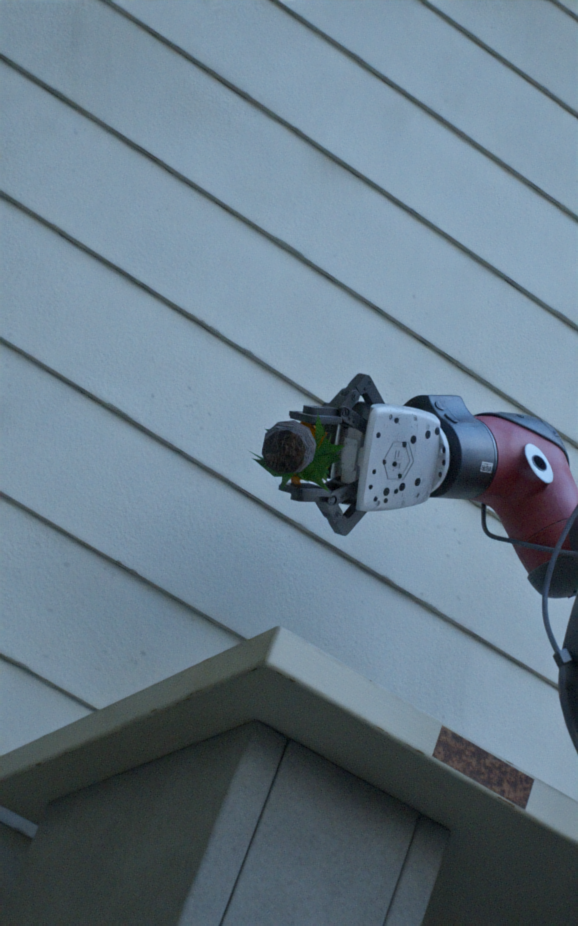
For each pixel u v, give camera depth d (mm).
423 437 1877
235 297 2184
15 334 2018
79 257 2097
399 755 1424
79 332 2062
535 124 2529
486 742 2172
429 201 2382
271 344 2188
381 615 2156
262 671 1379
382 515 2197
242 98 2286
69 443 2016
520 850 1503
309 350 2215
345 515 1863
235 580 2067
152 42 2242
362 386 1838
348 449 1852
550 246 2471
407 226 2357
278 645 1378
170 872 1423
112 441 2045
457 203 2407
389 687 2126
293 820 1437
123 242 2126
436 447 1893
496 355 2361
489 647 2223
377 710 1404
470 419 1945
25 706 1897
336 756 1462
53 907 1593
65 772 1683
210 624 2040
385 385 2258
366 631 2137
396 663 2143
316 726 1428
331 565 2143
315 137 2317
